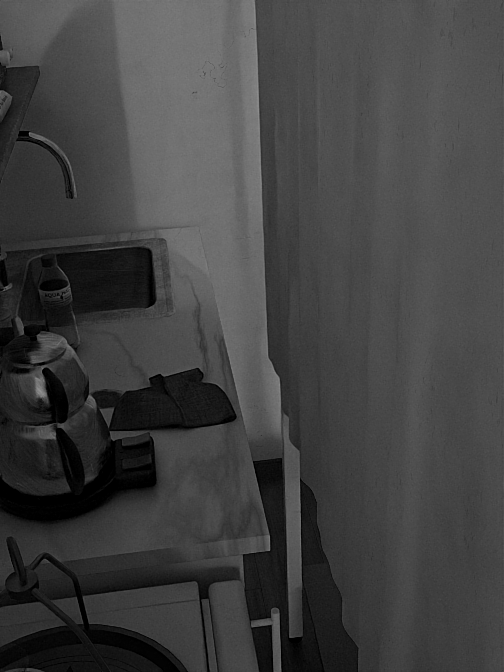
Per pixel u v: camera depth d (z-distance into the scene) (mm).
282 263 1396
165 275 2032
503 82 458
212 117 2197
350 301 881
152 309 1883
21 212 2245
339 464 1074
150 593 1207
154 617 1169
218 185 2286
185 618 1165
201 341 1753
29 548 1238
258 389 2611
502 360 484
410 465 691
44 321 1854
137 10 2050
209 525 1266
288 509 1975
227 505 1303
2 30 2029
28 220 2258
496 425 501
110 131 2178
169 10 2060
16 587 854
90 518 1290
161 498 1324
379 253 726
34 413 1224
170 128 2195
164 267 2073
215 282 2420
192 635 1139
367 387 817
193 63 2127
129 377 1641
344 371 997
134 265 2224
